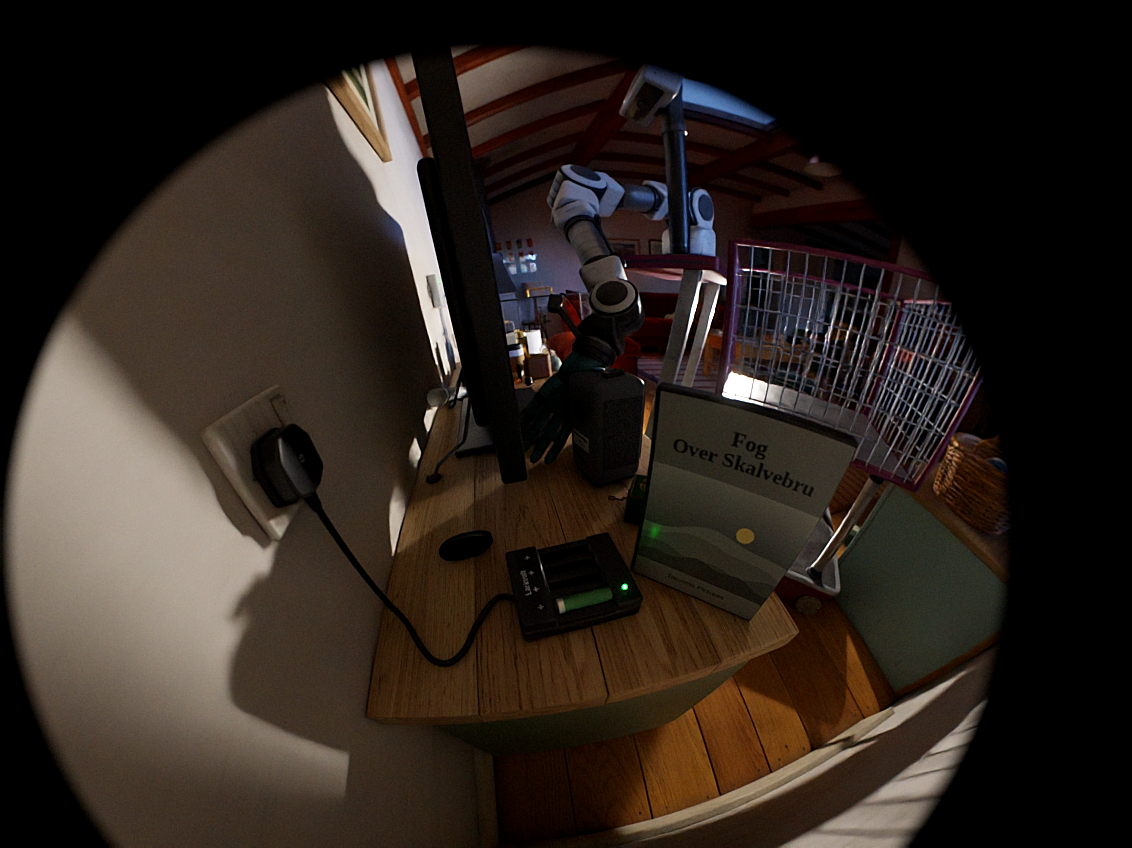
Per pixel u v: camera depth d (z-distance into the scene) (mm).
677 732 563
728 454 164
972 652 205
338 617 234
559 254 3182
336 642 222
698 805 419
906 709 278
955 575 263
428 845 243
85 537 51
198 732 83
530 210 2693
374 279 368
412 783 268
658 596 273
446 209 149
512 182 2020
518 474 338
